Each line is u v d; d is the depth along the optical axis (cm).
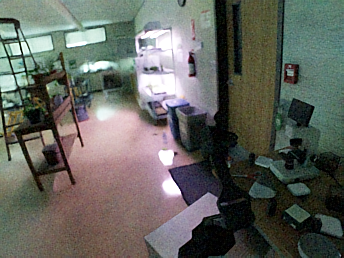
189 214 104.9
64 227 169.4
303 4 106.1
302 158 92.3
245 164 114.1
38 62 765.9
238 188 60.6
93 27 797.4
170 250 84.7
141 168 259.0
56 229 167.0
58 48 781.3
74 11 514.2
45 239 156.3
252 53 179.9
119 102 613.7
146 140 337.8
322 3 96.0
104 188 224.0
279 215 76.1
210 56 238.5
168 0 336.7
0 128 495.1
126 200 203.2
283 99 142.1
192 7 252.6
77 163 281.8
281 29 125.7
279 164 102.3
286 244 63.3
